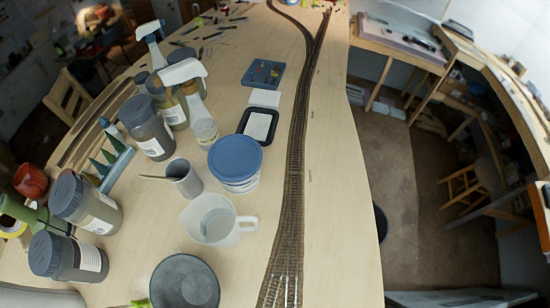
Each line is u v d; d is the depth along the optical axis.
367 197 0.434
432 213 1.498
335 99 0.607
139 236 0.349
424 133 2.024
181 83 0.326
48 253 0.168
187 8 2.650
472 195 1.609
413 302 0.857
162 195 0.405
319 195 0.432
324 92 0.622
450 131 2.099
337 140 0.517
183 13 2.618
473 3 1.171
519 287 0.849
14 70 1.309
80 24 2.522
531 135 0.697
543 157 0.595
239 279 0.329
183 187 0.356
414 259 1.285
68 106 0.867
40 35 1.559
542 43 0.847
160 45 0.790
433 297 0.935
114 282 0.287
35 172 0.314
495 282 1.096
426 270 1.231
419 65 1.462
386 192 1.597
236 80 0.632
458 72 1.352
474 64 1.191
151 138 0.376
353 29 1.559
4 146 1.235
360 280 0.336
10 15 0.973
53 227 0.255
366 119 2.053
